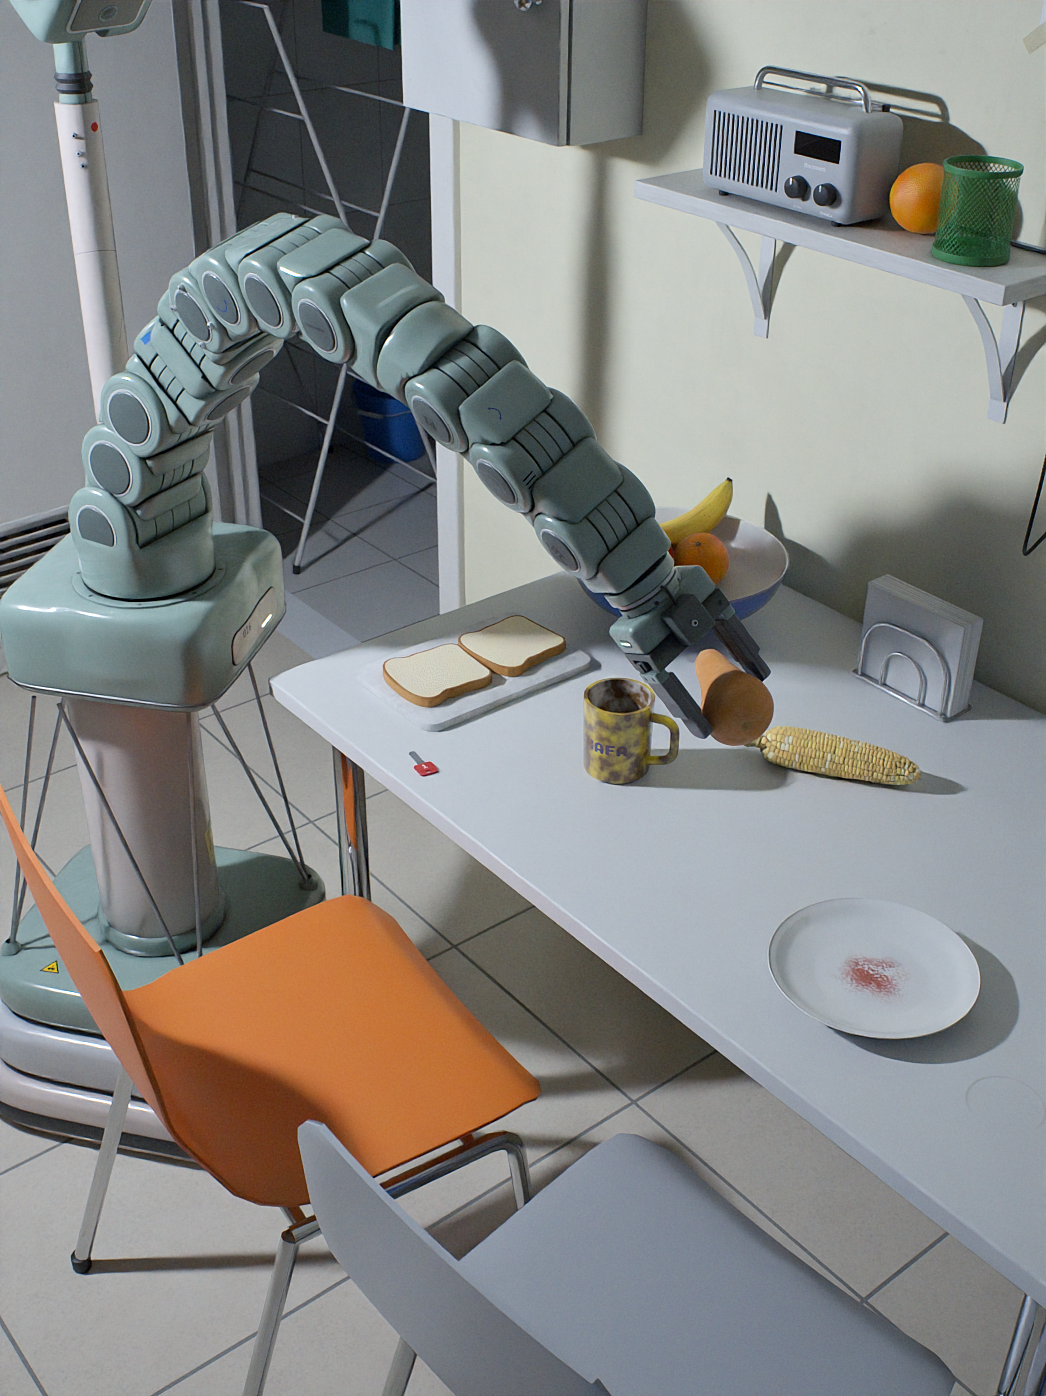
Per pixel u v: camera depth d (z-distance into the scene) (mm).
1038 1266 1185
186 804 2106
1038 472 1789
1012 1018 1422
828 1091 1343
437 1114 1675
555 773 1760
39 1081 2205
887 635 1897
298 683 1924
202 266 1517
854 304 1923
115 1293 2009
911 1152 1284
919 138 1769
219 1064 1752
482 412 1336
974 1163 1274
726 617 1421
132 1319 1975
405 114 3443
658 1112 2292
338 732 1830
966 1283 2033
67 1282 2022
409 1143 1640
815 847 1645
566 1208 1568
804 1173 2194
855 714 1874
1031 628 1868
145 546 1867
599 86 2037
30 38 2842
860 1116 1318
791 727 1769
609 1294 1486
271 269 1432
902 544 1988
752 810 1701
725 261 2072
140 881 2036
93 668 1913
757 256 2024
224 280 1499
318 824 2902
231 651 1952
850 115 1696
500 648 1955
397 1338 1957
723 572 2074
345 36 3657
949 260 1624
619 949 1502
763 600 1959
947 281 1611
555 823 1678
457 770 1763
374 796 2982
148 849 2104
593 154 2207
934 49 1714
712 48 1969
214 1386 1894
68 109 1811
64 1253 2062
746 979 1466
